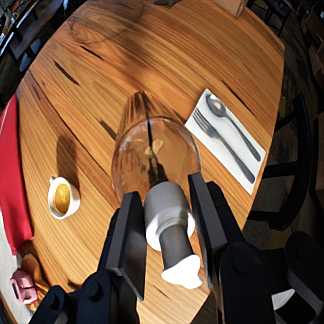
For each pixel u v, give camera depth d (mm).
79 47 358
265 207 1017
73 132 308
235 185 296
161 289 255
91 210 279
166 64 346
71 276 250
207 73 346
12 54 1129
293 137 1152
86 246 265
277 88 356
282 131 1154
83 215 276
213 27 385
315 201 987
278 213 336
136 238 58
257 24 420
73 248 262
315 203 998
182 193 75
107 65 343
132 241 53
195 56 355
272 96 347
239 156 304
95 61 345
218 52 363
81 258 259
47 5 1595
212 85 339
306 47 1706
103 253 50
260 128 324
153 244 69
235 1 354
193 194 56
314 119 1244
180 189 77
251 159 303
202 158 305
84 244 265
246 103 335
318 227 967
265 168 563
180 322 241
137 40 361
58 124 311
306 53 1606
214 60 356
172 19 383
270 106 340
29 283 180
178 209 64
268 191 1042
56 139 304
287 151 1118
